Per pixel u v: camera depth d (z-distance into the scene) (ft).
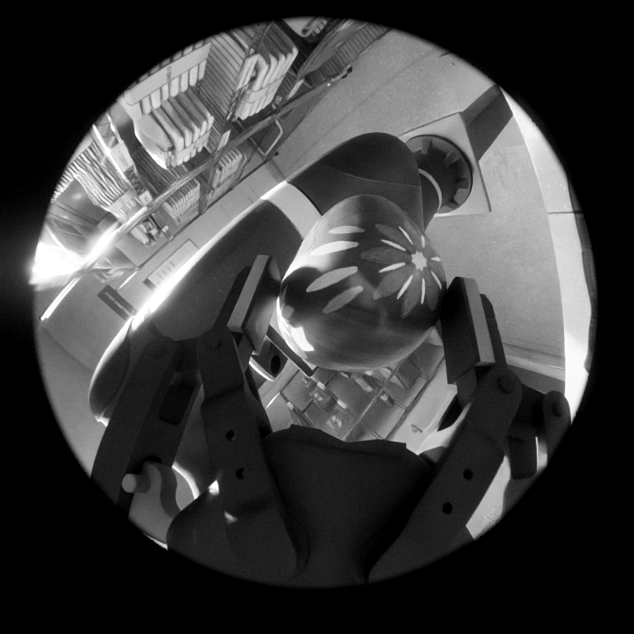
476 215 4.412
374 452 0.198
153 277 6.840
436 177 1.661
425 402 6.757
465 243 5.083
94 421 4.963
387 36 2.985
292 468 0.191
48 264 1.986
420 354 8.068
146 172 4.066
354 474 0.187
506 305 5.425
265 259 0.331
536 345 5.513
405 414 6.698
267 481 0.170
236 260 0.783
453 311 0.308
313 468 0.191
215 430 0.191
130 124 3.667
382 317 0.277
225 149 3.193
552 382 4.835
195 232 7.218
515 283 4.813
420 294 0.273
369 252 0.266
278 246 0.809
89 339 6.223
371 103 4.177
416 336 0.309
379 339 0.297
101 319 6.327
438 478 0.166
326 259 0.289
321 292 0.286
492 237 4.487
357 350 0.311
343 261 0.274
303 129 5.887
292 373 9.336
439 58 2.777
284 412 9.394
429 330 0.318
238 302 0.290
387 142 0.907
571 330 1.376
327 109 4.936
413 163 0.952
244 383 0.228
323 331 0.303
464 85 2.875
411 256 0.267
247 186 7.723
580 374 1.508
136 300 6.710
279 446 0.202
